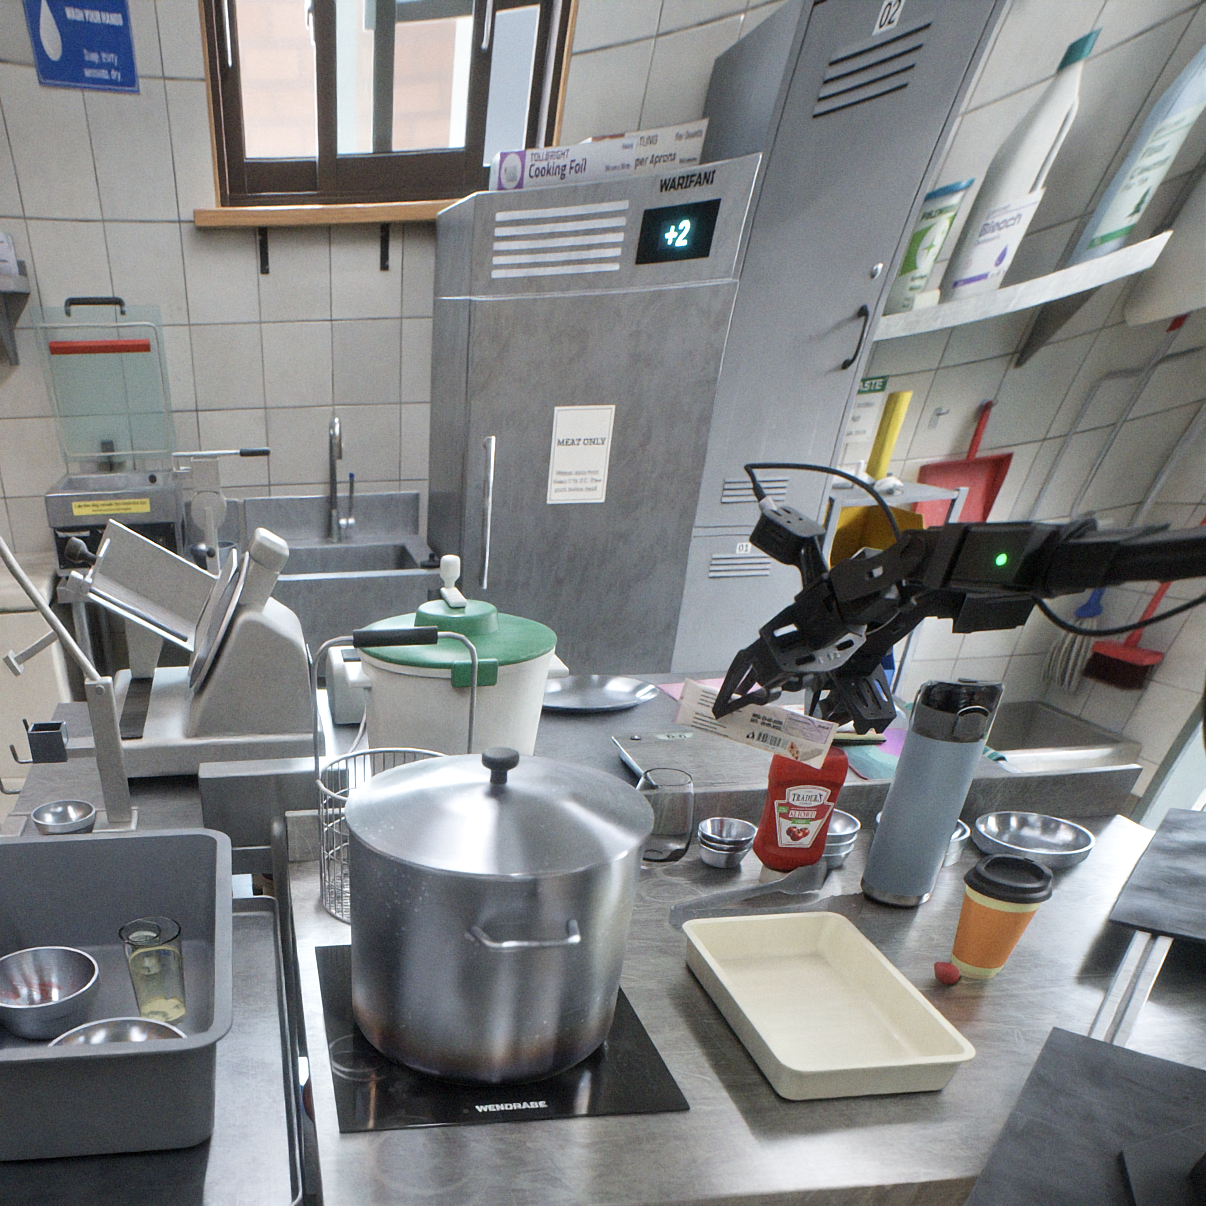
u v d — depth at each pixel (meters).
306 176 2.748
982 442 3.202
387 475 3.118
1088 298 2.915
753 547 2.906
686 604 2.989
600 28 2.639
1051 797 1.389
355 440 3.054
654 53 2.670
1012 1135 0.833
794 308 2.584
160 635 1.662
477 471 2.568
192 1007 1.174
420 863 0.827
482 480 2.581
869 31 2.383
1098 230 2.849
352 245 2.780
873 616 0.859
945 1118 0.910
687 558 2.730
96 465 2.949
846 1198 0.853
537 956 0.860
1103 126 2.891
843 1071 0.900
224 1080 1.067
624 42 2.655
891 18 2.381
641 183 2.318
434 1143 0.901
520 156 2.311
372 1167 0.878
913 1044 0.986
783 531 0.861
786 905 1.230
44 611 1.286
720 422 2.709
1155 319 2.908
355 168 2.721
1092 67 2.838
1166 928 1.092
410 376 2.965
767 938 1.126
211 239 2.751
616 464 2.580
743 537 2.888
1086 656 3.447
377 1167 0.878
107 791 1.429
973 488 3.254
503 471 2.572
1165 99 2.774
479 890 0.823
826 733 0.951
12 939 1.271
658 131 2.472
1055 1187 0.784
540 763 0.949
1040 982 1.082
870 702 1.115
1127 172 2.813
